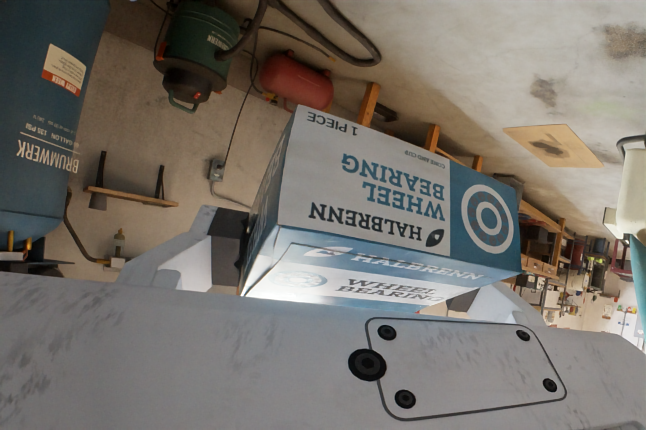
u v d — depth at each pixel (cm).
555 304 754.0
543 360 10.6
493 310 13.8
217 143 156.7
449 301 13.9
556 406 9.6
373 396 6.8
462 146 297.1
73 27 59.7
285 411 5.5
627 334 931.4
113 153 108.1
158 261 6.0
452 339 9.1
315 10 121.1
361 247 7.4
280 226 5.9
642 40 131.3
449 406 7.7
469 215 9.6
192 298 5.5
